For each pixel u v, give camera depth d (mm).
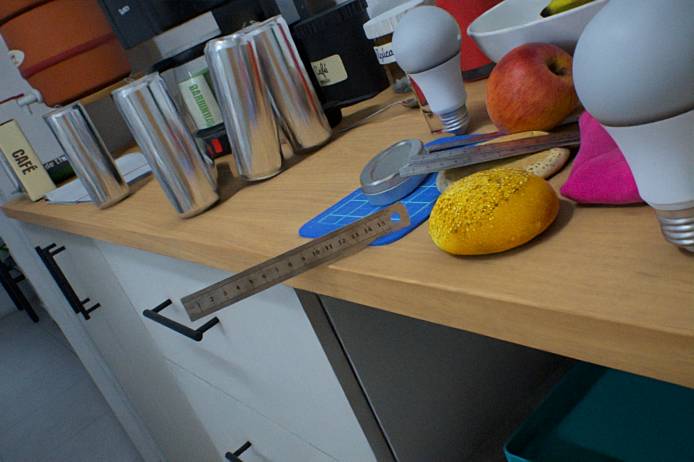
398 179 534
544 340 343
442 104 616
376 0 1088
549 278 349
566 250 368
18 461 2520
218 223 714
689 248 317
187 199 768
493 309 361
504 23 696
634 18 270
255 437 1016
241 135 775
